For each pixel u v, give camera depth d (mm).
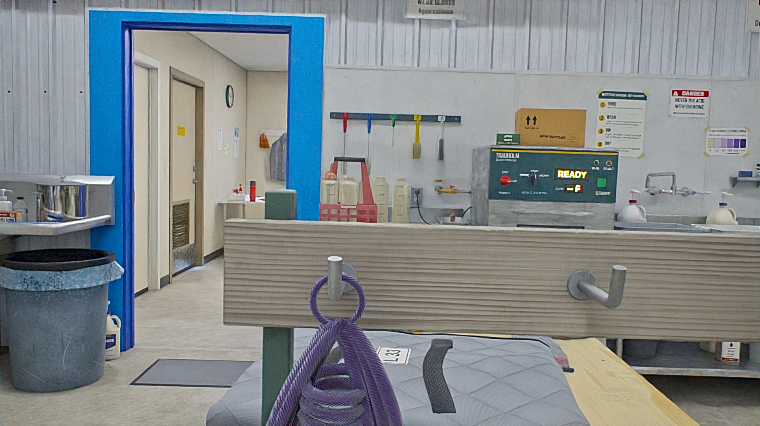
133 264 4194
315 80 3948
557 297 528
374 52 3966
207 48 7443
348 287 527
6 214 3538
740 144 3964
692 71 3959
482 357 852
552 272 527
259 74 9493
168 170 6250
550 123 3540
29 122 4018
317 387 504
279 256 528
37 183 3639
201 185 7372
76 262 3323
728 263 525
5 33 3977
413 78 3951
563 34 3929
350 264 528
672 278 526
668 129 3963
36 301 3295
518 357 856
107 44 3942
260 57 8261
